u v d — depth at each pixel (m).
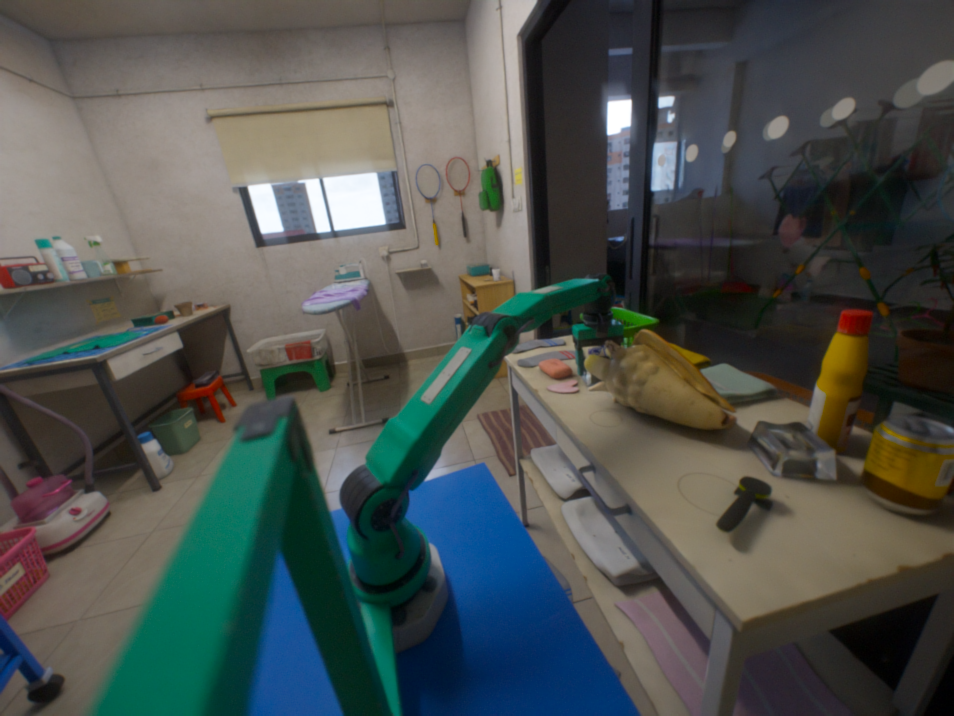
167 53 2.437
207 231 2.796
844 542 0.408
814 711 0.576
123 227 2.670
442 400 0.535
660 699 0.617
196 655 0.089
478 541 0.683
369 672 0.291
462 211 3.063
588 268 3.479
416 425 0.528
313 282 3.054
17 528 1.509
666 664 0.658
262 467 0.164
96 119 2.472
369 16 2.491
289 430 0.206
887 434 0.425
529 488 1.593
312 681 0.496
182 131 2.580
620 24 3.463
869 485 0.449
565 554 1.261
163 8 2.156
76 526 1.580
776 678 0.621
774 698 0.597
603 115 3.078
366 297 3.173
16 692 1.054
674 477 0.537
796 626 0.417
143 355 1.952
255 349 2.722
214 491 0.151
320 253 2.995
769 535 0.428
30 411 1.831
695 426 0.615
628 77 4.271
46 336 1.975
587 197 3.267
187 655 0.089
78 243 2.272
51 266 1.868
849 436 0.533
